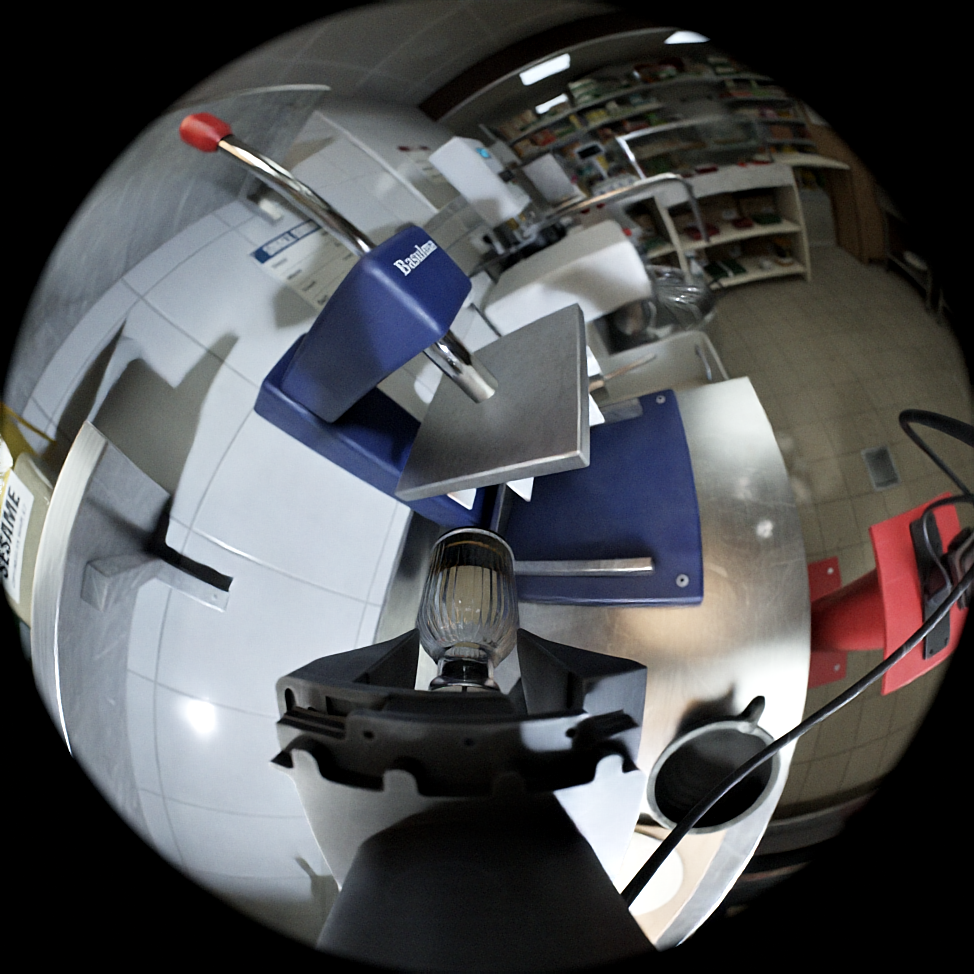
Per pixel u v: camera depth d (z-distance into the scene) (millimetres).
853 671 280
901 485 319
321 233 443
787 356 918
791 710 123
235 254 297
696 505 289
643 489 343
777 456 257
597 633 323
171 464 247
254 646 302
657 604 273
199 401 284
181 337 246
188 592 229
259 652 305
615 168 1925
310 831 206
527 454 194
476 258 970
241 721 237
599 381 721
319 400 256
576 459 173
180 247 195
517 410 225
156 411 225
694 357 671
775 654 171
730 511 281
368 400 345
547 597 358
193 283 242
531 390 227
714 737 161
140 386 197
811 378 790
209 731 187
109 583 71
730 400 334
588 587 330
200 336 275
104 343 123
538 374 232
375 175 572
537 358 245
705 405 361
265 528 359
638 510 335
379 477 384
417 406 644
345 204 493
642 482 348
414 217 707
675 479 319
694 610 261
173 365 242
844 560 492
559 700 72
